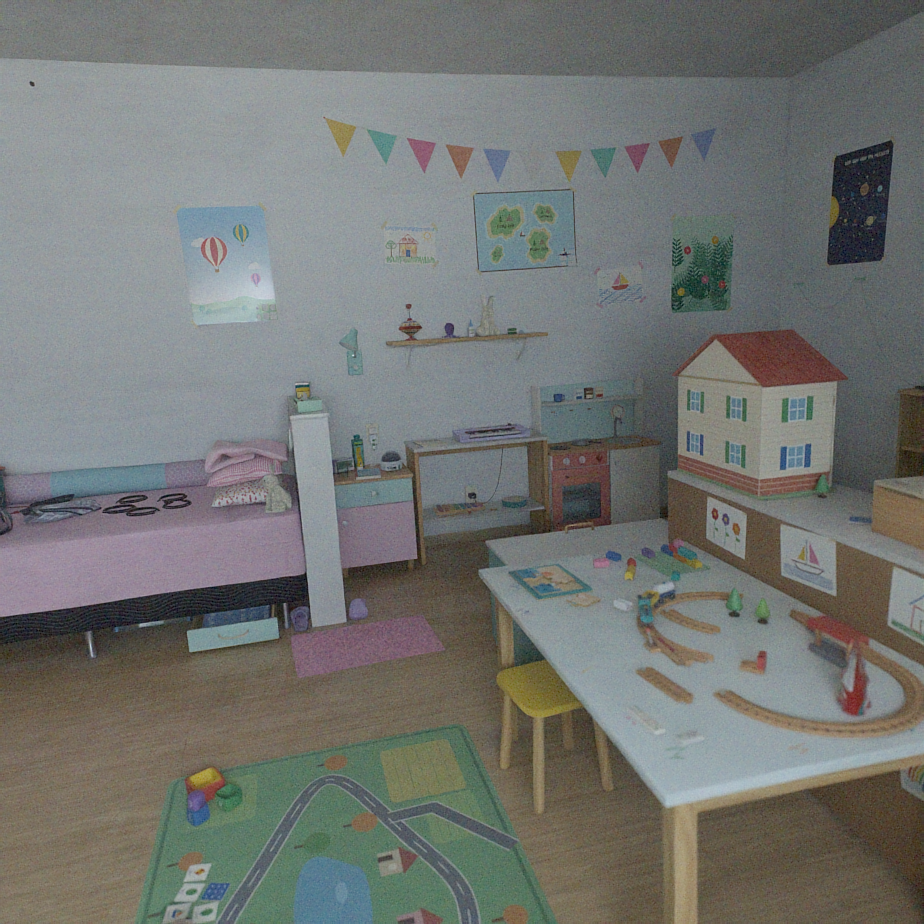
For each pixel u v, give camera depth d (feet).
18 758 8.288
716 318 15.565
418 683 9.372
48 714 9.194
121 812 7.239
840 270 14.136
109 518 11.221
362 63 12.621
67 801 7.470
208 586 10.796
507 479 15.091
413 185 13.581
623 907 5.757
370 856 6.413
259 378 13.544
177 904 6.036
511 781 7.328
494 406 14.736
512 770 7.501
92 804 7.393
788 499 7.200
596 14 11.136
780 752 4.419
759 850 6.276
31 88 11.919
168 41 11.316
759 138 15.055
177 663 10.350
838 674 5.286
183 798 7.360
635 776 7.308
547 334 13.975
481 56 12.597
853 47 13.403
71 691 9.742
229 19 10.614
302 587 11.166
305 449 10.764
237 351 13.367
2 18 10.344
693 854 4.364
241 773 7.701
